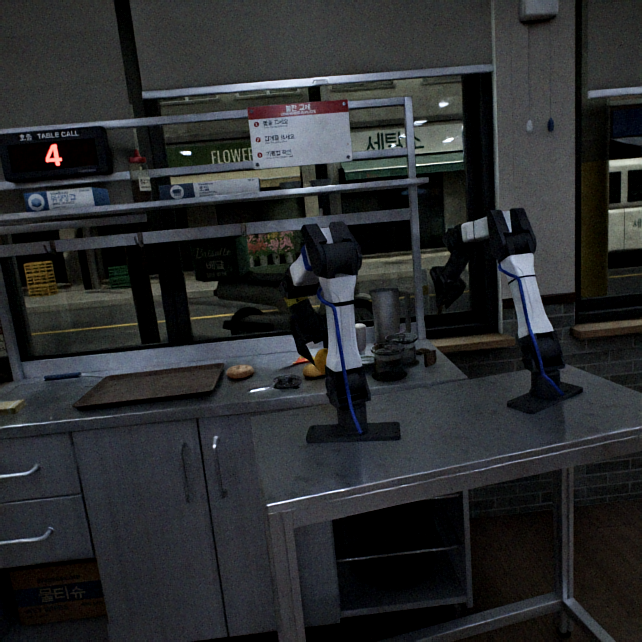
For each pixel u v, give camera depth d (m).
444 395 1.231
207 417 1.368
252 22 1.693
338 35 1.716
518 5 1.768
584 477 2.119
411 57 1.743
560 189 1.894
